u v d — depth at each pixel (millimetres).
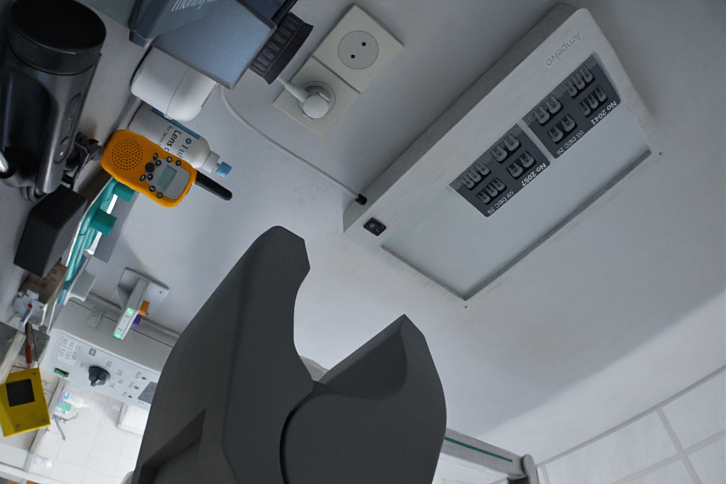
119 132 351
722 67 475
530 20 443
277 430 85
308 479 81
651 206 658
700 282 833
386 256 618
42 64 100
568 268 752
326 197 609
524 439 1383
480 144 499
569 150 521
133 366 723
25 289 289
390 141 554
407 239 613
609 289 811
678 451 1205
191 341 131
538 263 736
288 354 104
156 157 369
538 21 443
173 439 102
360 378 161
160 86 304
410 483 100
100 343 680
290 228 643
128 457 2911
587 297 822
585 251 724
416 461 108
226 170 475
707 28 436
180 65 304
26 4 96
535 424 1290
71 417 2780
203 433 84
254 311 106
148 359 729
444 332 856
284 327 110
